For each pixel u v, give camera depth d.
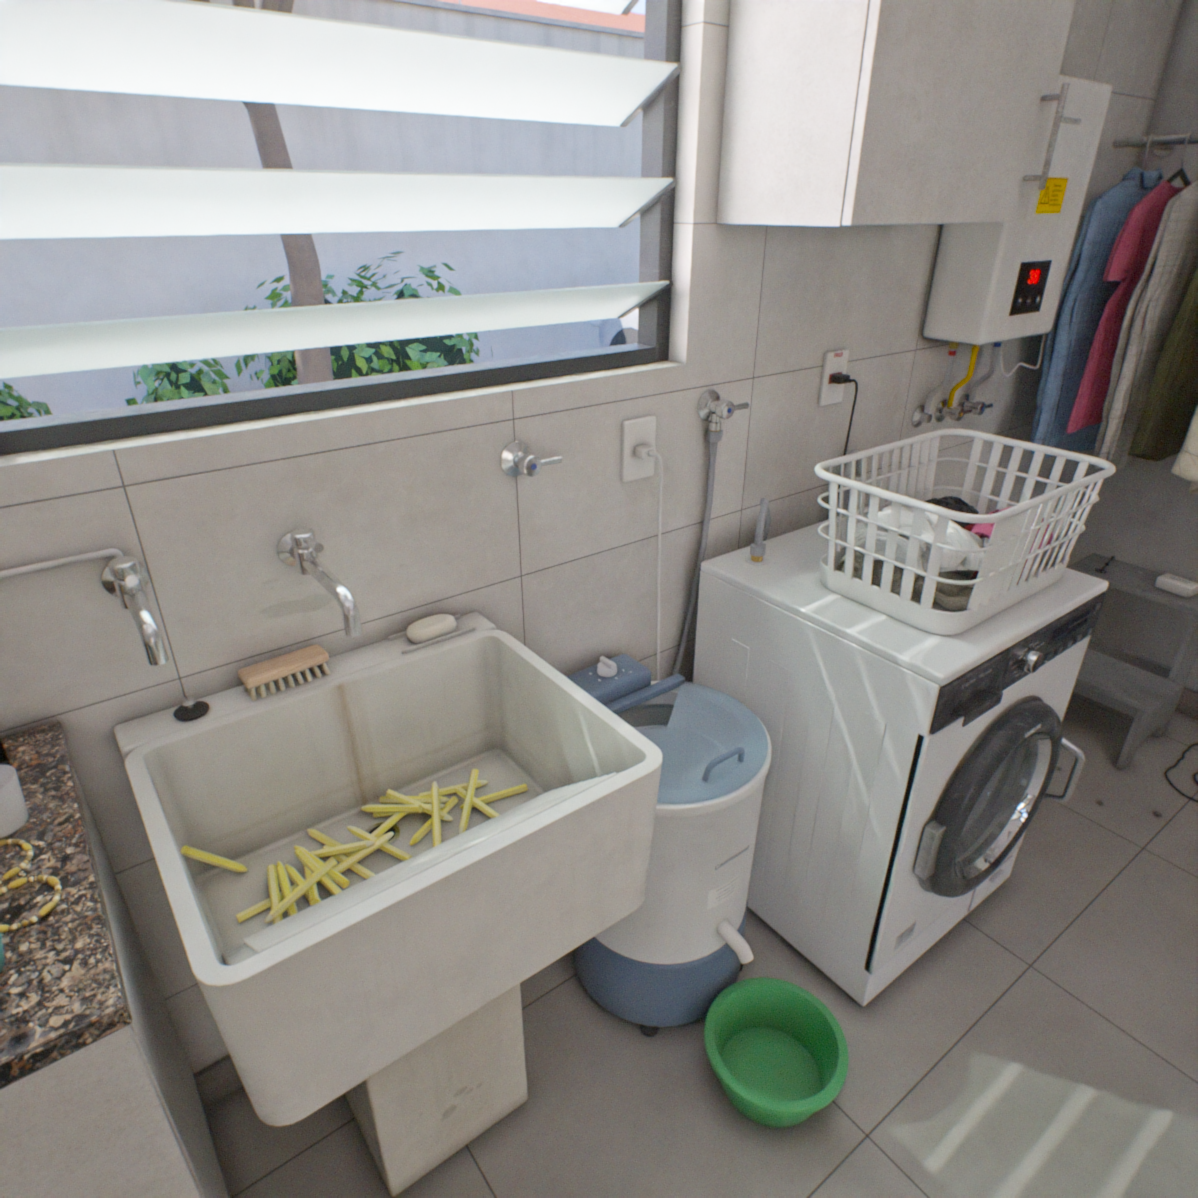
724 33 1.321
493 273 7.195
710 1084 1.522
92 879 0.819
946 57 1.236
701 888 1.436
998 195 1.454
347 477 1.208
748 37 1.296
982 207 1.438
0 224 0.953
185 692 1.178
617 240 7.862
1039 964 1.763
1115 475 2.603
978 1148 1.419
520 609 1.515
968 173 1.377
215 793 1.157
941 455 2.259
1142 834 2.126
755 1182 1.370
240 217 1.092
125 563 1.000
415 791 1.358
